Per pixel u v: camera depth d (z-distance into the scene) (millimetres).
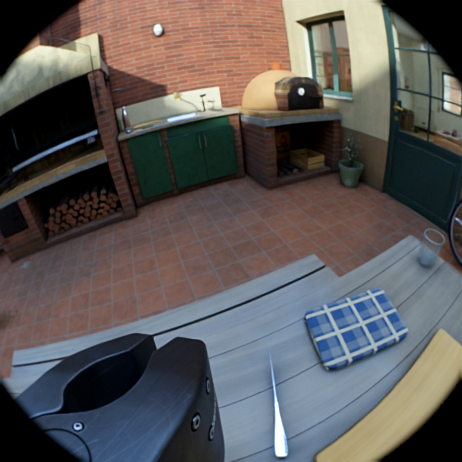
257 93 2450
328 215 2168
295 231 2031
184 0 2041
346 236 1883
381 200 2284
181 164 2699
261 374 411
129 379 100
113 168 2238
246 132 2764
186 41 2412
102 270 1893
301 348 446
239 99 3099
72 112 2259
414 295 481
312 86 2247
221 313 929
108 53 2134
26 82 1390
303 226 2075
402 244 643
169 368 87
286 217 2223
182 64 2577
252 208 2427
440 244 1574
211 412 83
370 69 1842
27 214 2024
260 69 2944
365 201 2301
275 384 389
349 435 254
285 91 2203
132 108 2646
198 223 2318
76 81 2103
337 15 1898
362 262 1611
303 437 287
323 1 1781
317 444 269
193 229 2243
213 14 2284
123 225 2480
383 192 2409
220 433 94
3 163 2081
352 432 257
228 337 494
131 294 1639
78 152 2546
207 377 87
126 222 2525
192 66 2636
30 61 1366
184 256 1937
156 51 2360
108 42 2047
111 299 1608
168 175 2707
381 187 2405
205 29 2388
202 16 2261
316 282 969
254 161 2835
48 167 2363
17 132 2007
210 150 2739
